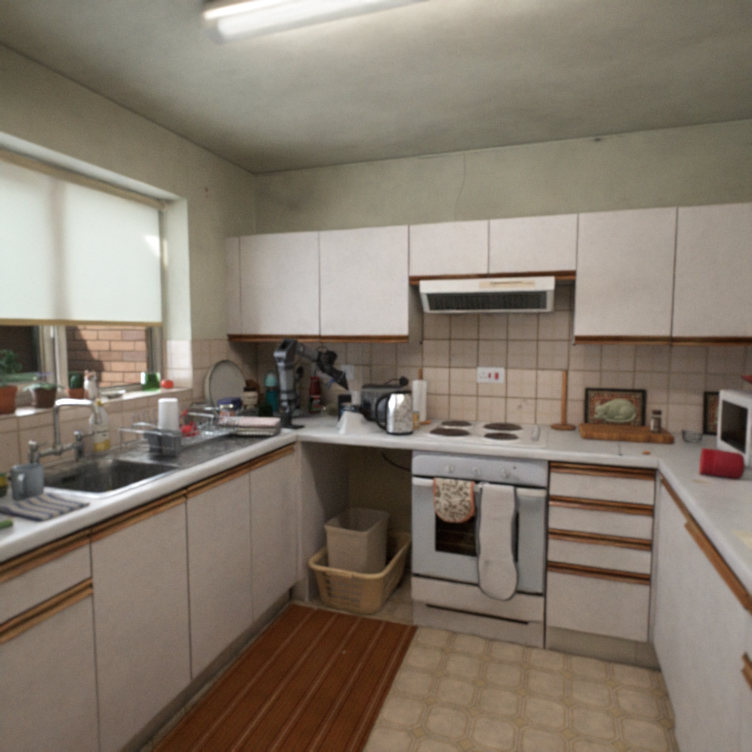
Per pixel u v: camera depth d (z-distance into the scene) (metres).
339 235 2.760
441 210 2.885
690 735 1.493
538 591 2.259
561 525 2.208
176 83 2.050
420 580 2.435
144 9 1.579
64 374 2.247
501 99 2.187
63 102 2.008
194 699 1.999
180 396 2.668
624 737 1.814
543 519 2.228
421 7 1.568
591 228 2.360
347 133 2.564
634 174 2.563
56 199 2.156
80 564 1.436
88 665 1.470
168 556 1.764
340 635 2.413
